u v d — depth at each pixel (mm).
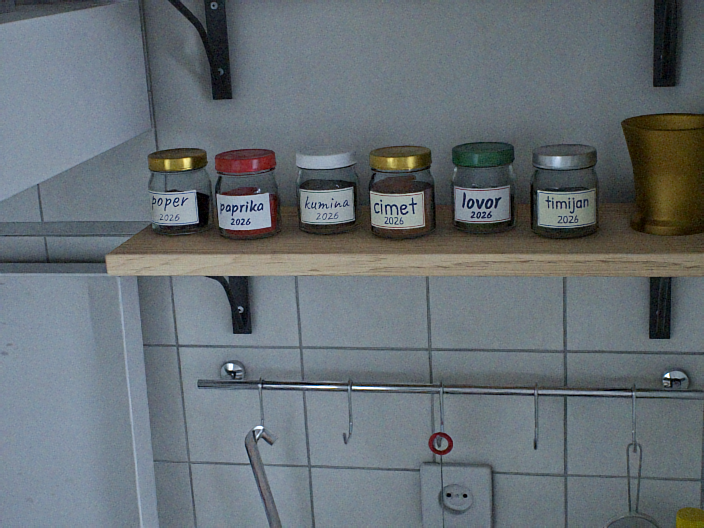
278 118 1280
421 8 1218
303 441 1380
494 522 1363
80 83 1114
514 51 1213
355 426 1362
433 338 1313
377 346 1329
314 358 1348
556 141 1230
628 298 1259
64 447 1385
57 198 1353
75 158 1103
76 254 1368
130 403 1304
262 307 1342
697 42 1176
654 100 1200
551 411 1311
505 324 1293
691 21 1172
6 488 1413
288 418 1376
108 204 1343
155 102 1302
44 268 1310
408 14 1222
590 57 1200
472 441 1340
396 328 1319
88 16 1132
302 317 1337
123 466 1376
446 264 1069
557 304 1275
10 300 1355
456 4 1210
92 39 1141
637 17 1180
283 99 1273
